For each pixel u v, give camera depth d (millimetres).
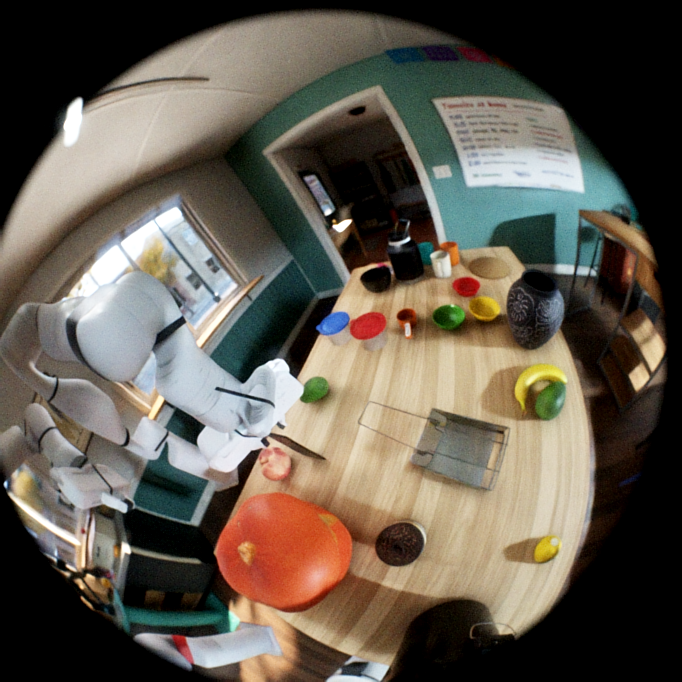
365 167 3066
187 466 422
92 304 79
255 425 195
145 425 355
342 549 221
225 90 379
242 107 697
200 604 509
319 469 448
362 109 1389
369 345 654
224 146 1251
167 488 1145
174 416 1344
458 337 493
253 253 2057
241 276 1967
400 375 520
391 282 842
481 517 203
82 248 578
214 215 1588
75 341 67
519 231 1084
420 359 518
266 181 1733
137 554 389
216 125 785
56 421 430
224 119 756
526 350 343
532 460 205
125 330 93
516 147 446
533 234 994
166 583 410
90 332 71
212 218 1576
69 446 120
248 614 486
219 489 512
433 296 651
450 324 529
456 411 376
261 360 2168
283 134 1184
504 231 1194
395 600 151
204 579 673
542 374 265
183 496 1247
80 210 382
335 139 2775
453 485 279
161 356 164
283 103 853
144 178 804
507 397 319
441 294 636
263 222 2137
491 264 578
